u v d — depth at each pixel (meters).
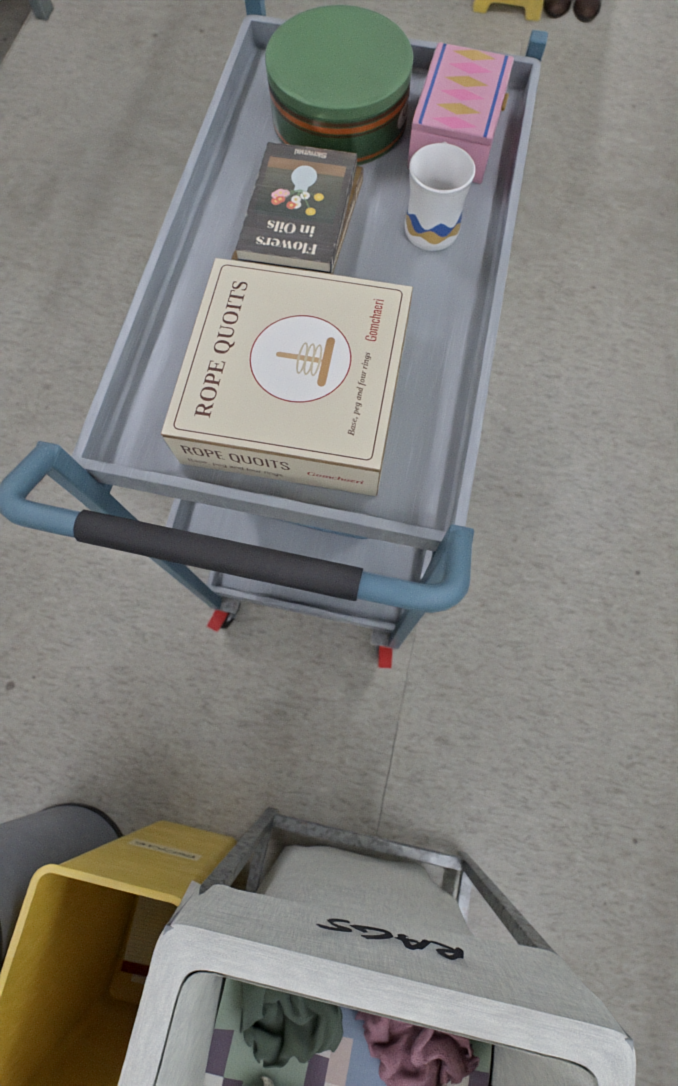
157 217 1.828
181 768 1.366
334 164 0.762
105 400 0.674
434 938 0.683
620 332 1.710
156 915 1.255
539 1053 0.549
